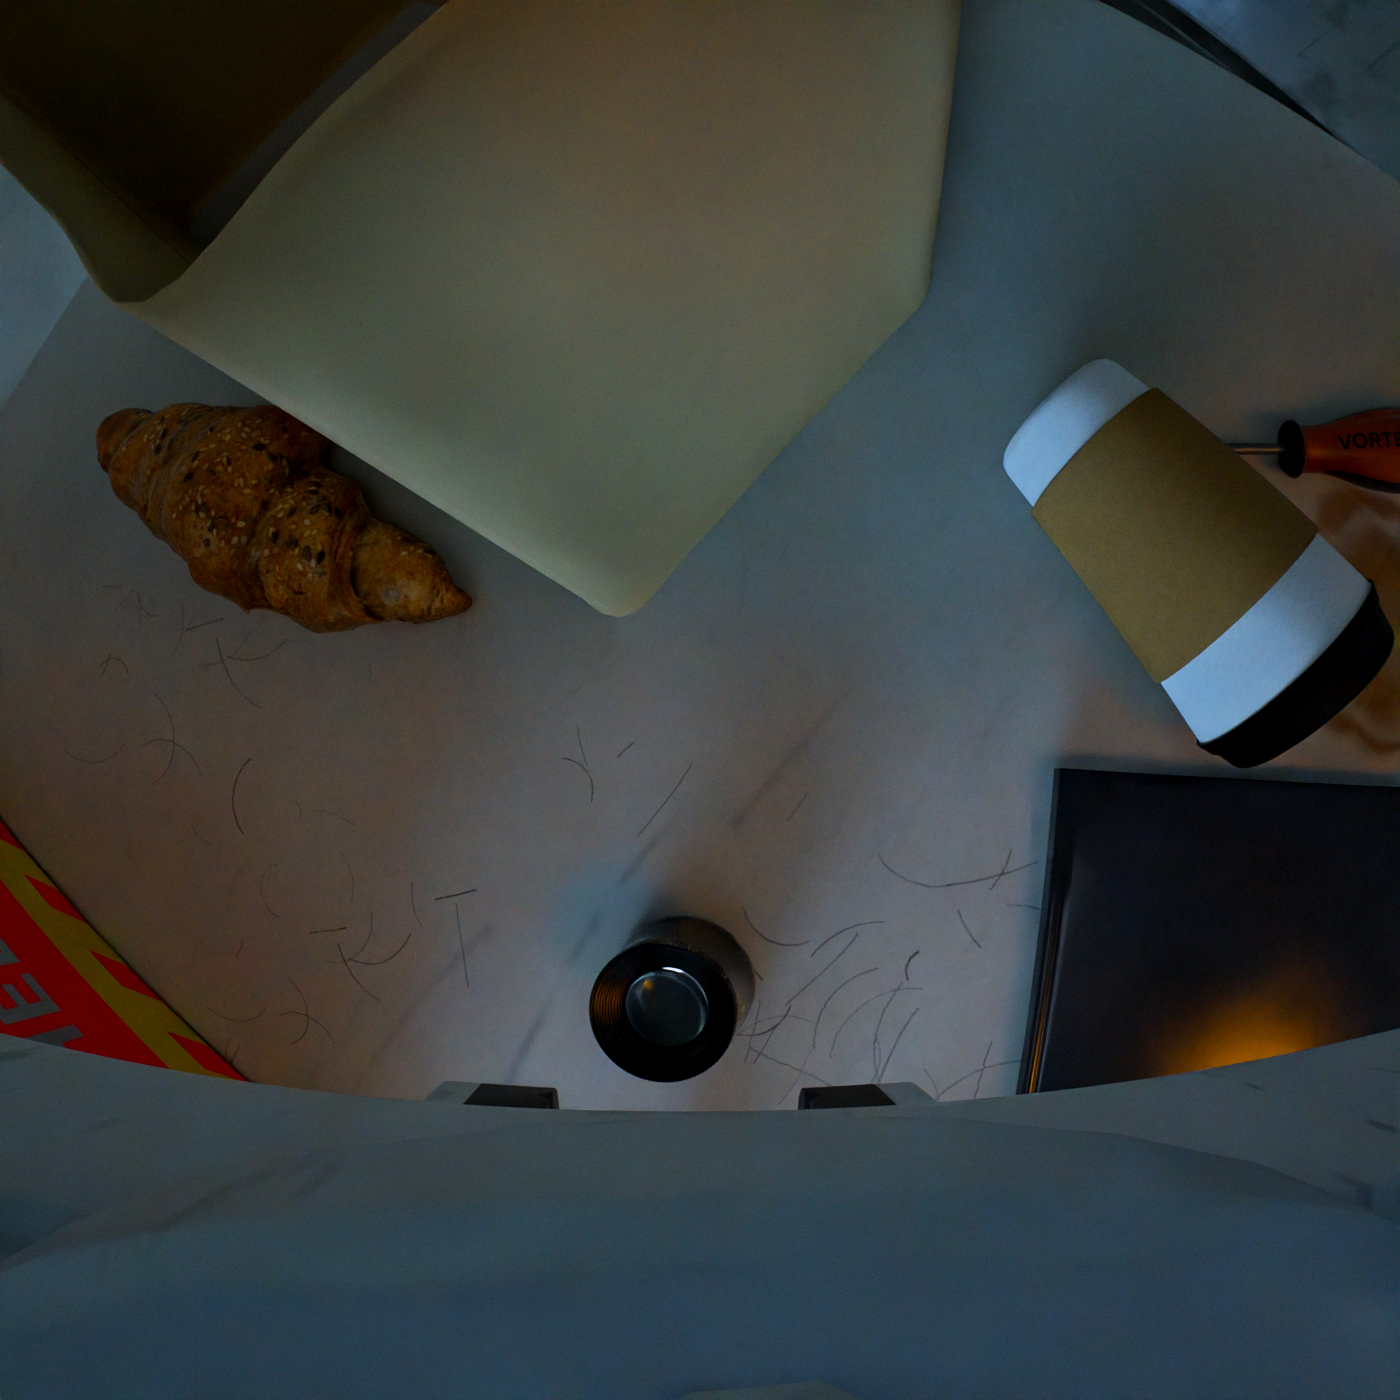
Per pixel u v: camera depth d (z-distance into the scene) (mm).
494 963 287
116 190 221
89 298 339
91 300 338
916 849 271
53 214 84
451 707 295
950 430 278
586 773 287
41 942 278
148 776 312
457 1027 288
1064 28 282
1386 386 256
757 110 134
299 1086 295
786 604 282
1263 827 245
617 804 285
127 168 286
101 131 264
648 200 133
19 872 303
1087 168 277
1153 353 270
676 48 108
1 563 334
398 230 99
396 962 292
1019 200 280
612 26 96
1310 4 380
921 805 271
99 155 270
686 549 279
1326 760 252
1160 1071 244
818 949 273
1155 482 214
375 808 297
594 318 149
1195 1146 51
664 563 273
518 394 148
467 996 288
